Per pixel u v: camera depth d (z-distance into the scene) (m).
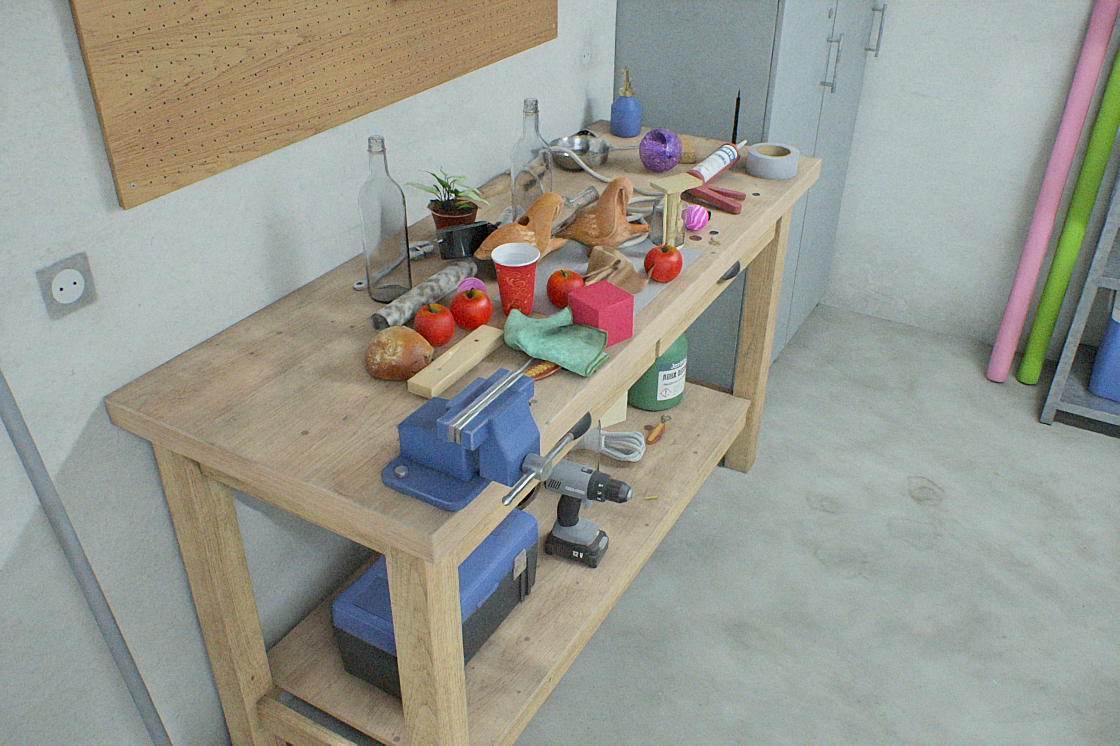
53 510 1.295
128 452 1.502
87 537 1.478
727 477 2.729
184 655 1.740
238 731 1.825
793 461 2.794
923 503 2.639
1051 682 2.124
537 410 1.404
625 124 2.418
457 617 1.394
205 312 1.560
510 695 1.780
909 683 2.119
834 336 3.411
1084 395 2.936
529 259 1.628
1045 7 2.823
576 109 2.450
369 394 1.436
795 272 3.077
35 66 1.206
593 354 1.505
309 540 1.971
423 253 1.820
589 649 2.193
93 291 1.368
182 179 1.422
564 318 1.530
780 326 3.101
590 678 2.124
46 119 1.238
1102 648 2.208
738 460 2.732
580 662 2.161
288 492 1.291
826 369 3.223
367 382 1.464
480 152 2.125
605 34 2.475
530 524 1.916
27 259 1.268
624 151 2.351
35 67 1.207
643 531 2.164
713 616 2.282
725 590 2.354
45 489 1.280
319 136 1.676
